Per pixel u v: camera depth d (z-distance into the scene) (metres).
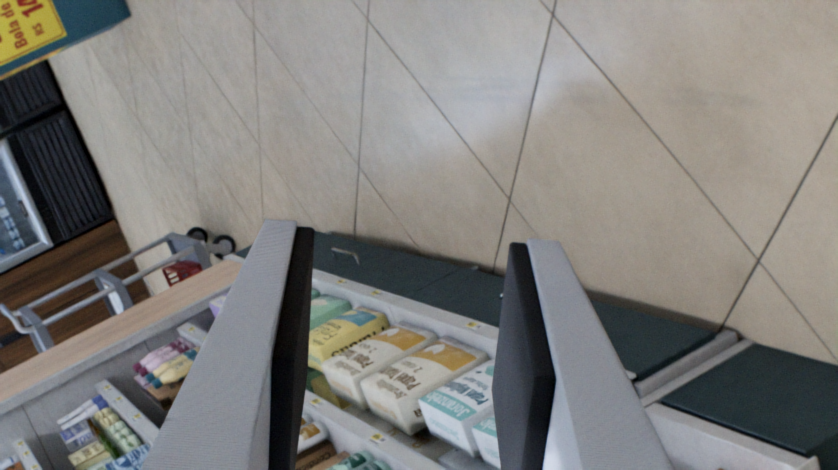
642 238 2.429
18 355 7.667
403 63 3.015
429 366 2.715
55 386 3.922
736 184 2.067
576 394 0.112
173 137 5.417
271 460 0.123
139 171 6.401
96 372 3.977
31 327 5.104
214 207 5.362
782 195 1.969
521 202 2.820
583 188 2.541
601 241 2.581
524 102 2.582
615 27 2.154
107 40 5.651
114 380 4.002
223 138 4.729
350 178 3.728
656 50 2.081
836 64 1.704
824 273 1.966
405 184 3.374
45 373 3.989
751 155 1.991
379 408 2.776
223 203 5.195
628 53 2.159
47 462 3.991
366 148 3.497
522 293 0.133
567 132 2.487
